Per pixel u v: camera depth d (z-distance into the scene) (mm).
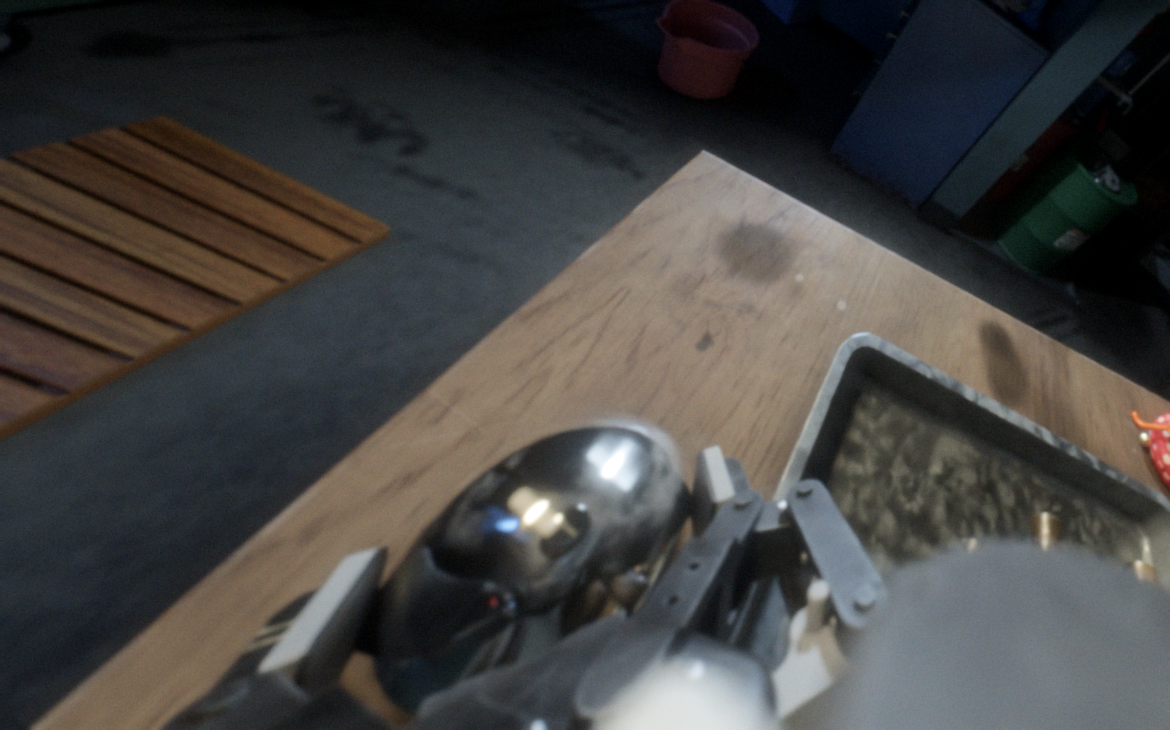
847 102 2029
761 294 252
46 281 585
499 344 176
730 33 1616
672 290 227
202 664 108
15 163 639
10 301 561
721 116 1523
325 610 96
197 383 615
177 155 749
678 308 223
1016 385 313
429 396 157
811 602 102
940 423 258
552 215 1013
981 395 257
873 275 308
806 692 89
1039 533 159
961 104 1487
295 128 861
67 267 600
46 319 567
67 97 724
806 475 204
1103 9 1227
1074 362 365
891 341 280
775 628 165
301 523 127
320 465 625
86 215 637
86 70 757
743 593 123
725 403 206
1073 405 331
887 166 1669
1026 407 305
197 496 561
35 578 480
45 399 532
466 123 1043
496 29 1259
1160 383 1912
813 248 295
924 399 253
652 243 237
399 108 985
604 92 1320
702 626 106
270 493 590
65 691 454
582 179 1107
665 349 207
